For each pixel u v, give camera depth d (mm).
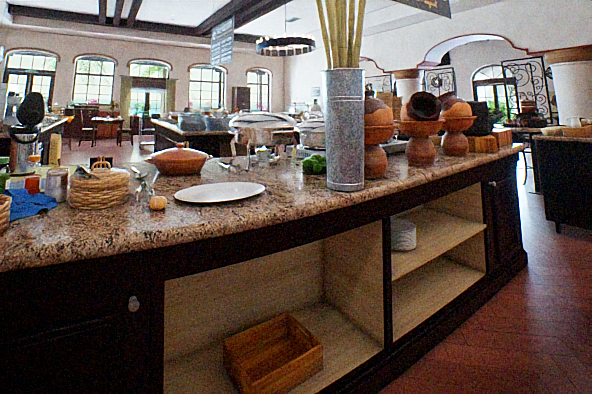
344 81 1252
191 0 7929
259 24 10351
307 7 8516
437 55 8167
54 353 636
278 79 14038
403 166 1604
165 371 1064
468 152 1925
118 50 10709
